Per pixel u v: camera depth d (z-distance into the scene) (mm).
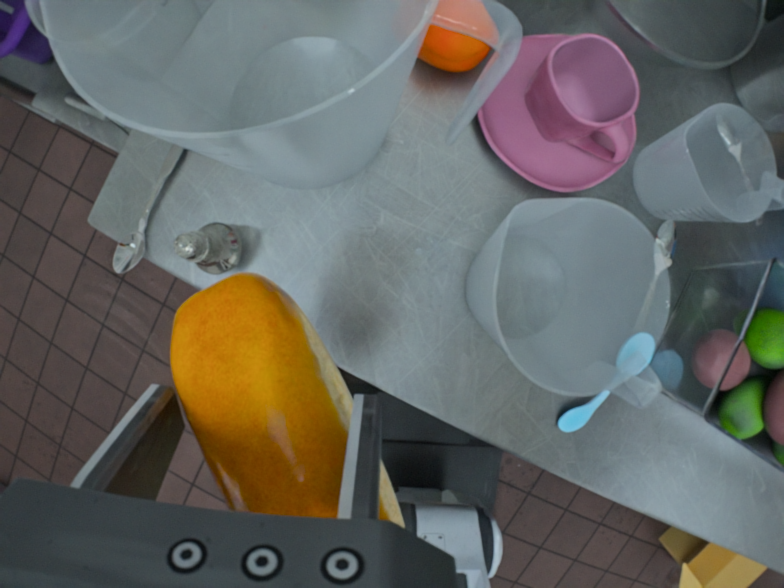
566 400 413
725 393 401
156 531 79
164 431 138
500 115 388
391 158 394
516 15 391
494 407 410
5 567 66
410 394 406
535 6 391
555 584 1384
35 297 1256
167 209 388
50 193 1240
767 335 345
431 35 329
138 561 72
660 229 405
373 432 129
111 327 1273
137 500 85
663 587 1411
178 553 75
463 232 400
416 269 400
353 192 394
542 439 414
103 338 1274
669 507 427
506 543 1364
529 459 416
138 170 385
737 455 428
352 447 123
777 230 415
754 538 437
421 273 401
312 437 139
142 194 386
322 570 75
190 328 150
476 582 620
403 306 402
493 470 1170
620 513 1378
